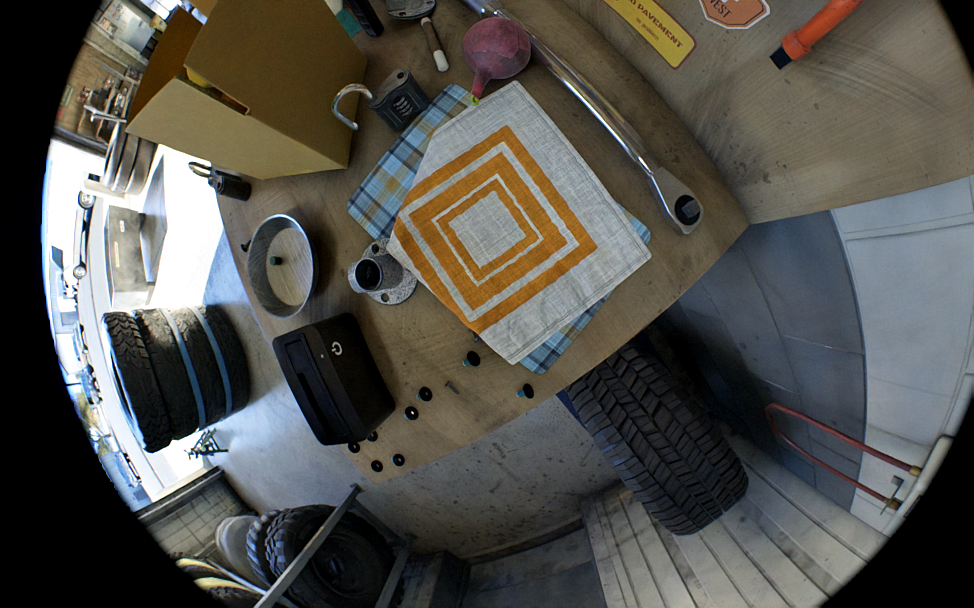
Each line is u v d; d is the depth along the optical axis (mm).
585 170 303
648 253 295
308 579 341
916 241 89
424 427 281
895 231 118
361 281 252
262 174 282
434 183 296
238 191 280
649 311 293
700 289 614
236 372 1011
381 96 253
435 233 292
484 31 247
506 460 1111
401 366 288
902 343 113
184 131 127
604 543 731
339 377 221
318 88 230
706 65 221
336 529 753
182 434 487
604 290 292
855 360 205
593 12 299
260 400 1116
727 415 896
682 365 1149
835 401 259
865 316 180
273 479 1051
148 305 1131
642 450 451
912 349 93
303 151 235
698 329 753
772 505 423
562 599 575
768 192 245
